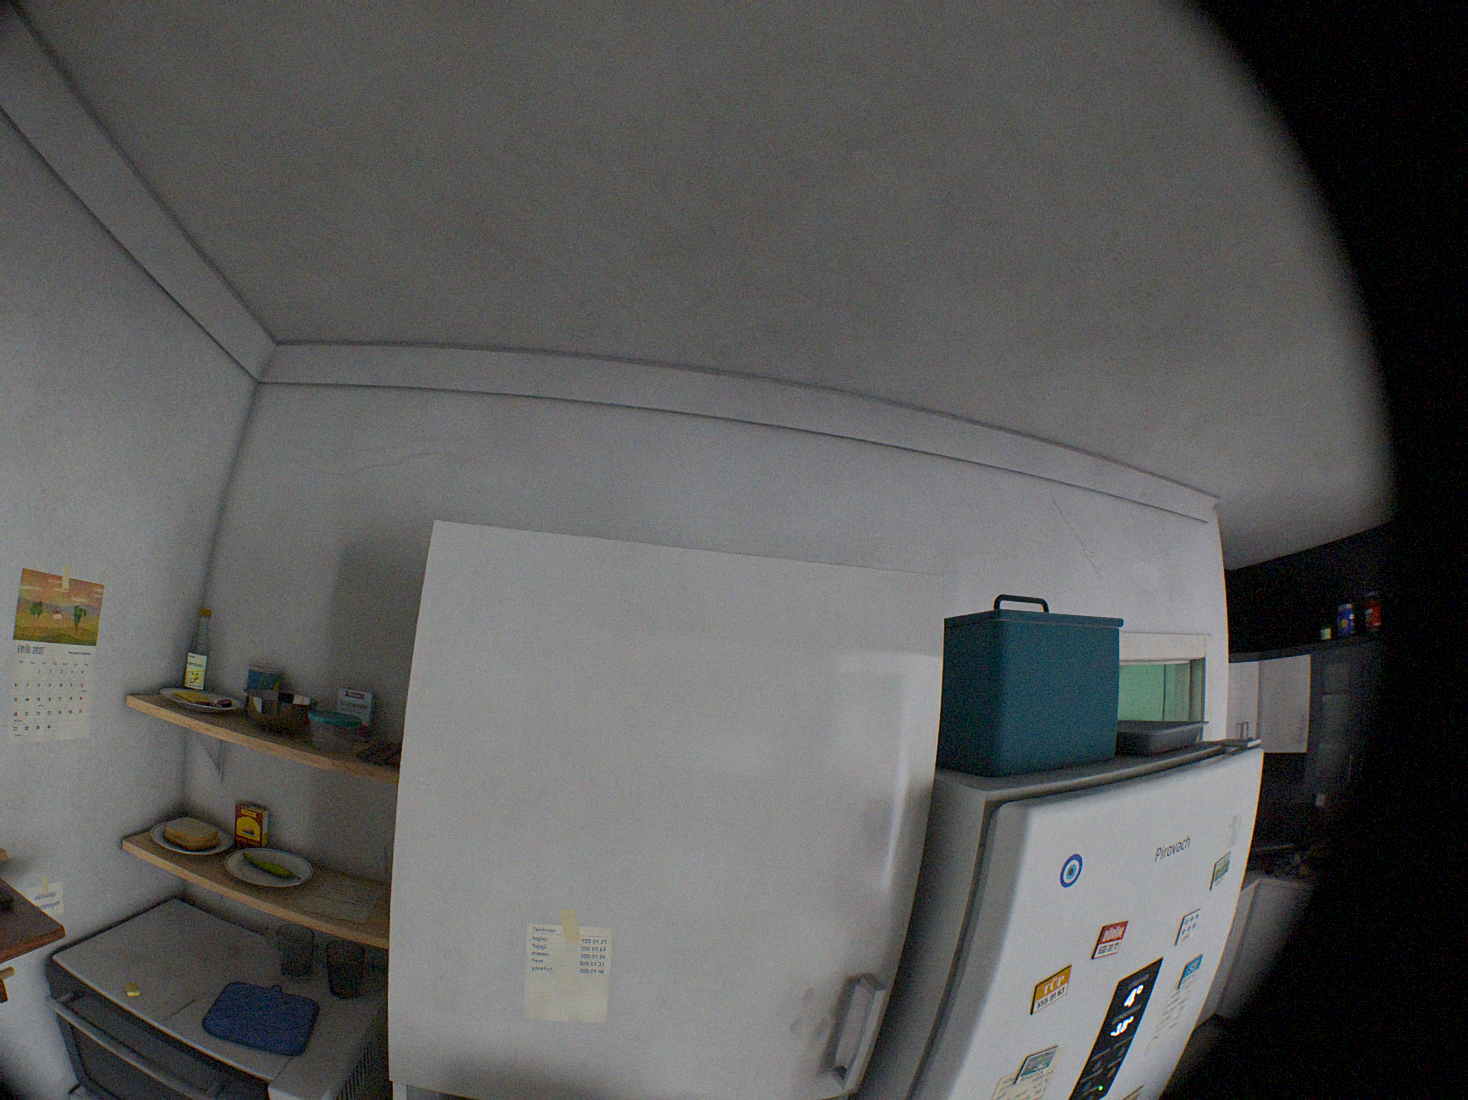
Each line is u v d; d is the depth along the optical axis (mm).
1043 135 427
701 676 546
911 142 521
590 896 491
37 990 408
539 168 680
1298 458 752
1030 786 464
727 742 531
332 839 1007
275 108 541
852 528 1188
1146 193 419
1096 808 389
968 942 413
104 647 785
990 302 768
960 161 522
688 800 517
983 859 442
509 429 1226
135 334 784
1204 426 853
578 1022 452
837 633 558
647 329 1063
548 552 573
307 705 937
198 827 891
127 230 670
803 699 541
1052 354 844
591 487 1198
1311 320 378
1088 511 1216
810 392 1184
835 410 1212
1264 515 1163
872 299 851
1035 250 619
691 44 461
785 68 469
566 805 514
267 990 684
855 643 556
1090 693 555
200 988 616
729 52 463
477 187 722
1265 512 1138
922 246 696
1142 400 869
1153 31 208
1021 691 553
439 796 513
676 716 537
